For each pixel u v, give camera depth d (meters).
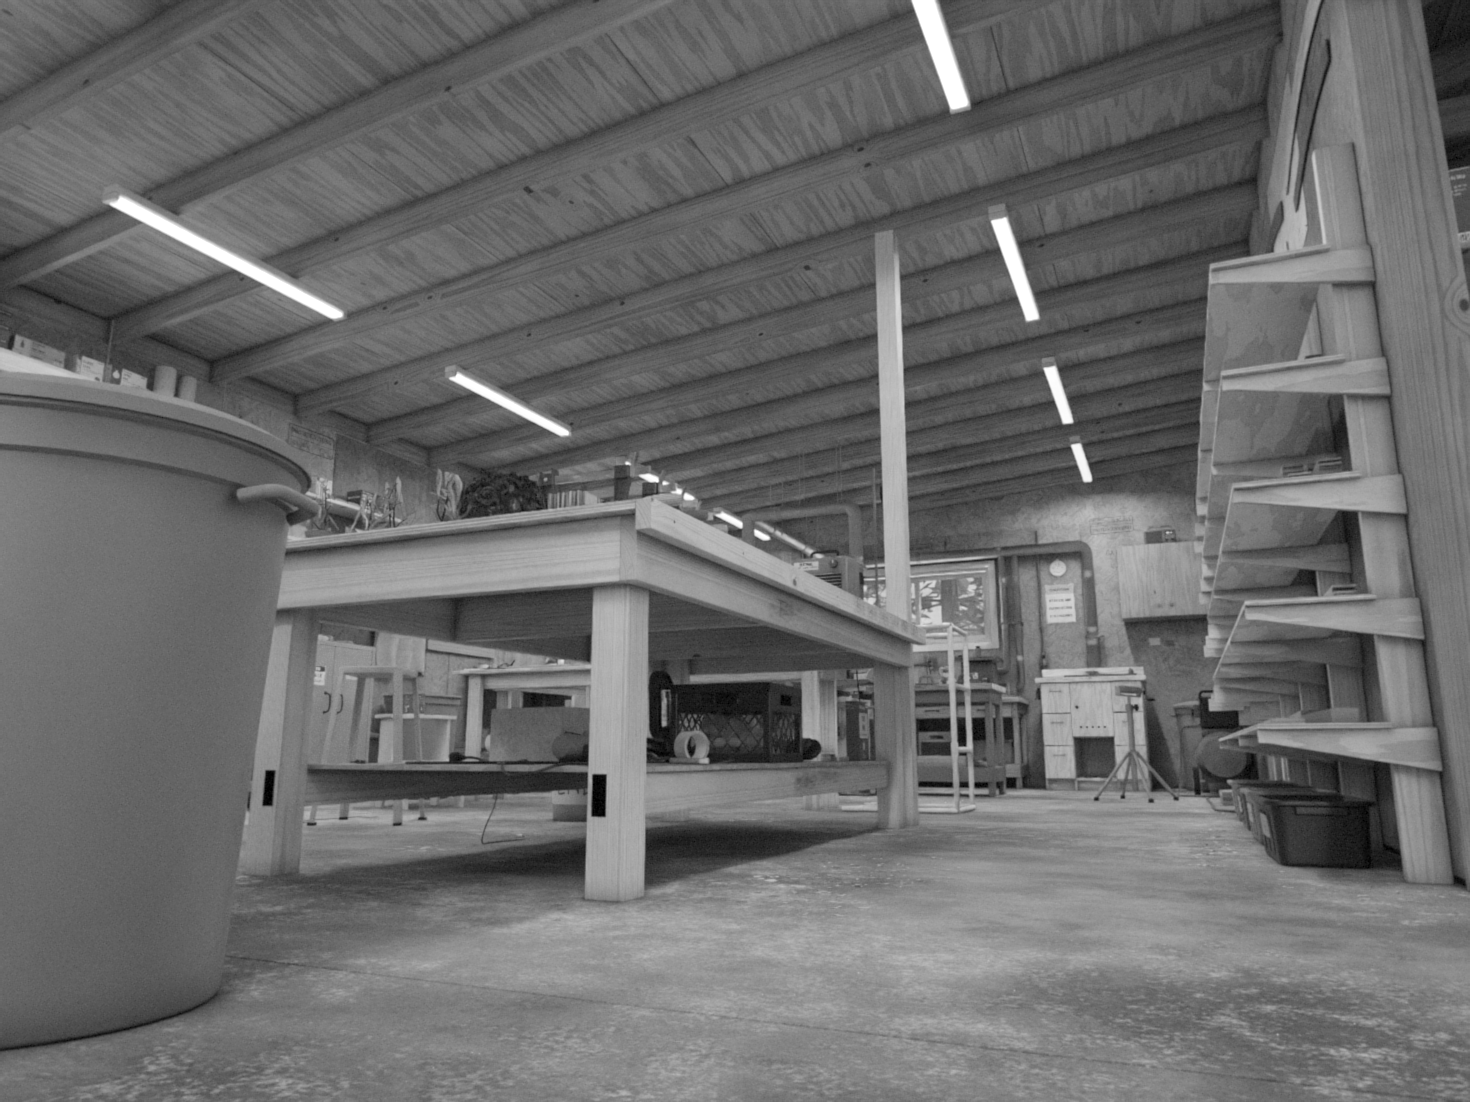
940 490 9.340
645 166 4.189
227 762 1.171
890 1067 0.925
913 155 4.024
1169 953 1.452
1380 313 2.441
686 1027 1.060
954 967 1.359
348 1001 1.167
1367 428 2.435
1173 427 8.035
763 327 5.574
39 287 4.740
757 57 3.610
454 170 4.117
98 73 3.297
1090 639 8.598
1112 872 2.447
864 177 4.383
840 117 3.973
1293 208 3.616
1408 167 2.374
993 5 3.318
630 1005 1.156
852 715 3.840
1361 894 2.055
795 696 3.193
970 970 1.340
